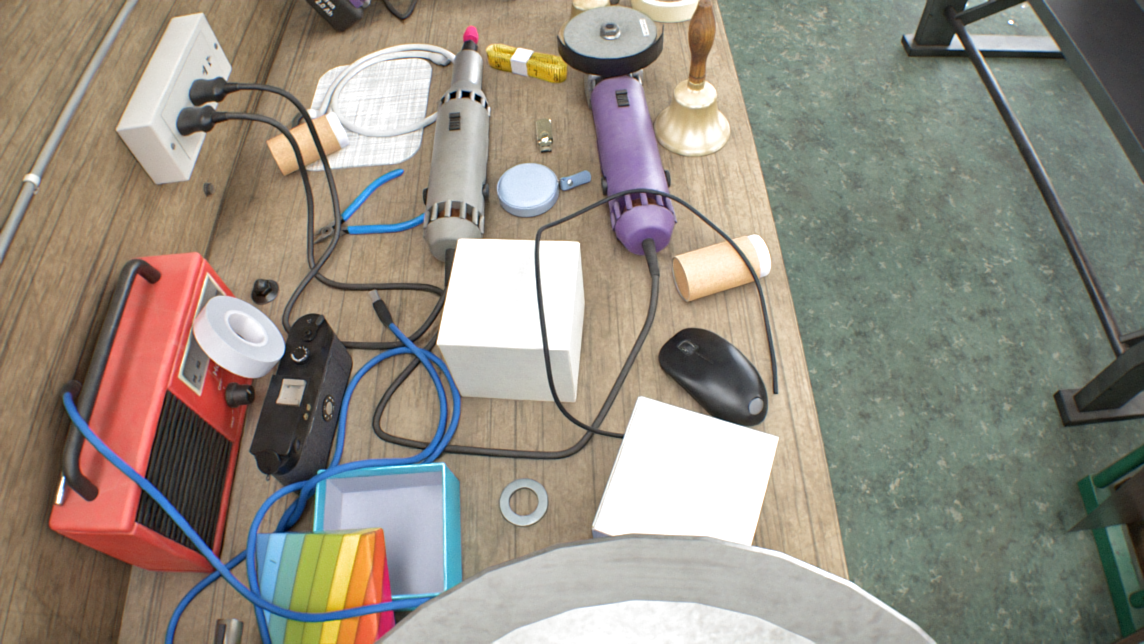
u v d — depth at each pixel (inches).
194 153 24.27
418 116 31.06
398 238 27.56
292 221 28.44
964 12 73.51
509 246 22.34
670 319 24.87
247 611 20.39
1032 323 61.13
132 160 22.58
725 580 9.96
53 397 18.33
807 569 9.54
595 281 25.91
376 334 25.31
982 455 55.12
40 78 17.91
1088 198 68.36
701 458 18.38
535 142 29.81
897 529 52.64
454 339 20.76
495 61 32.08
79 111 19.74
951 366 59.50
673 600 10.20
